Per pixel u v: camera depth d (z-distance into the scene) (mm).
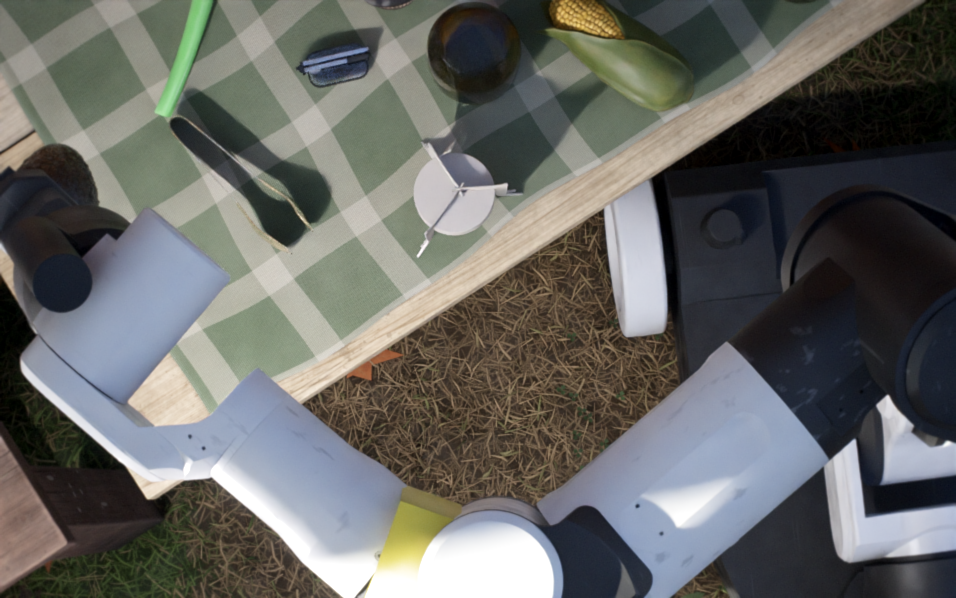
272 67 1864
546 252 2604
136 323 1222
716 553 1218
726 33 1865
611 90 1861
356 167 1857
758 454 1192
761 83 1863
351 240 1852
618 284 2563
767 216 2394
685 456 1194
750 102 1862
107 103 1862
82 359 1219
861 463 2267
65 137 1859
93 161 1857
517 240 1853
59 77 1864
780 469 1199
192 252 1223
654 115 1859
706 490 1194
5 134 1862
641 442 1210
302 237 1852
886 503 2411
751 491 1198
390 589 1201
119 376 1228
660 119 1859
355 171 1856
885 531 2242
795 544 2408
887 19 1868
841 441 1210
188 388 1844
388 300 1847
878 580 2261
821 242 1236
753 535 2409
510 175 1855
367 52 1855
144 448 1216
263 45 1865
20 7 1869
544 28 1866
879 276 1183
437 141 1858
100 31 1867
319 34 1866
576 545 1187
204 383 1842
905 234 1202
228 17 1868
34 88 1863
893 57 2622
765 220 2394
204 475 1234
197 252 1225
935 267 1164
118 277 1224
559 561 1181
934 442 1937
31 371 1225
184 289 1227
